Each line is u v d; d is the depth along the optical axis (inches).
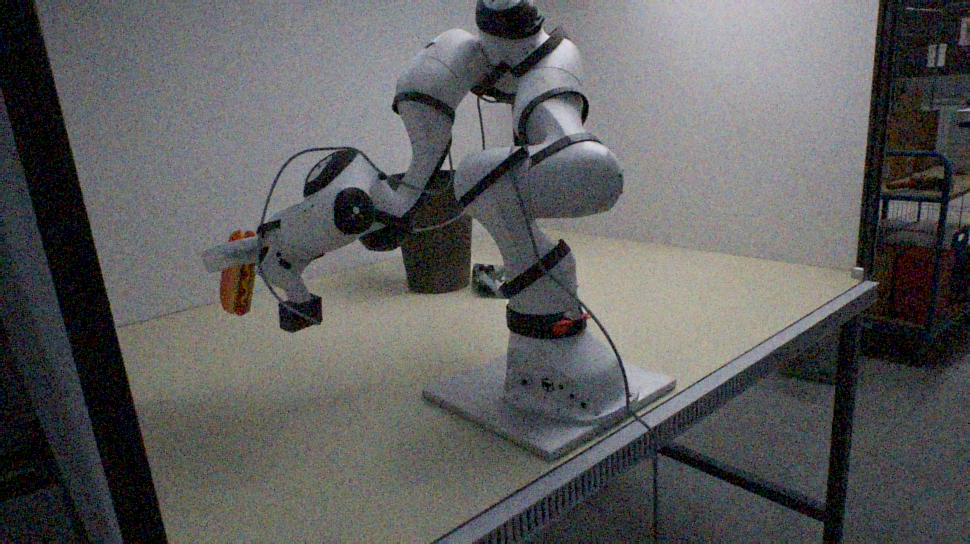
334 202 35.65
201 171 64.38
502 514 29.85
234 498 32.45
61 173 17.04
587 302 58.63
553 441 34.43
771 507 82.52
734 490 86.49
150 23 59.36
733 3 64.61
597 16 77.31
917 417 101.19
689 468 92.19
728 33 65.71
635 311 55.34
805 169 63.06
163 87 60.92
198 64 62.62
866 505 81.56
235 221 67.42
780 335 48.19
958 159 128.22
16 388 72.81
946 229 136.06
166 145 61.89
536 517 31.05
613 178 35.28
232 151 66.07
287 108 69.17
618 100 77.84
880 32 54.60
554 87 39.00
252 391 44.93
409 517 29.94
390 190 40.73
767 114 64.62
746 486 74.62
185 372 49.21
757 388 114.54
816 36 59.53
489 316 56.81
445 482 32.49
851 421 64.52
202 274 66.05
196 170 64.05
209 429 39.88
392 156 78.82
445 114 42.78
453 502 30.82
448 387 41.88
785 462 91.93
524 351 38.35
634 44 74.35
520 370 38.93
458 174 37.42
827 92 59.93
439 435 37.12
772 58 62.98
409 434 37.49
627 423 36.99
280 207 70.42
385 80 76.51
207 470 35.23
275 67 67.62
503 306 59.25
